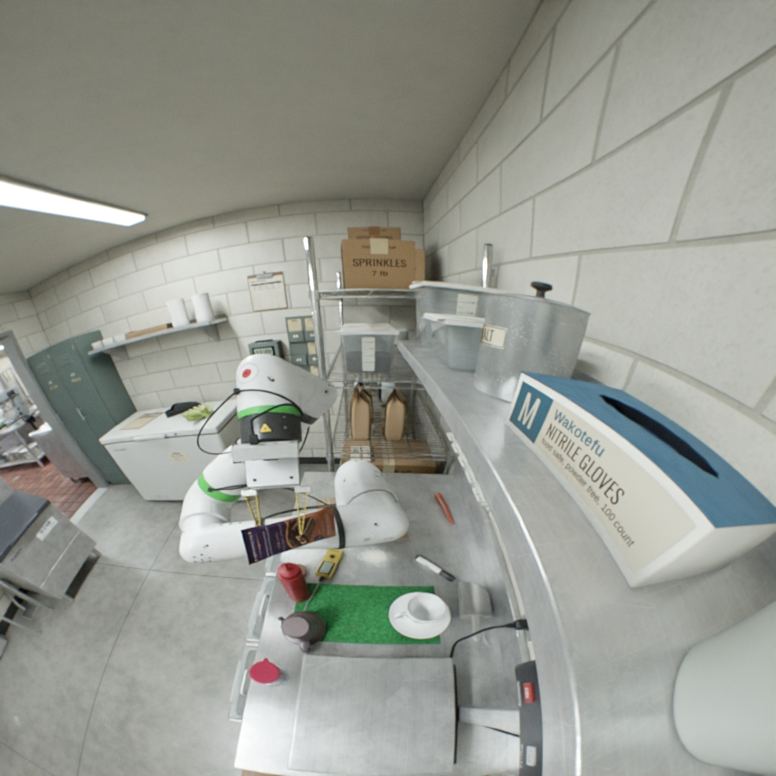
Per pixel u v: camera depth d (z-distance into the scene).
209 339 1.696
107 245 0.844
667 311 0.142
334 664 0.554
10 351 1.241
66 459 2.498
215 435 1.762
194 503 0.680
